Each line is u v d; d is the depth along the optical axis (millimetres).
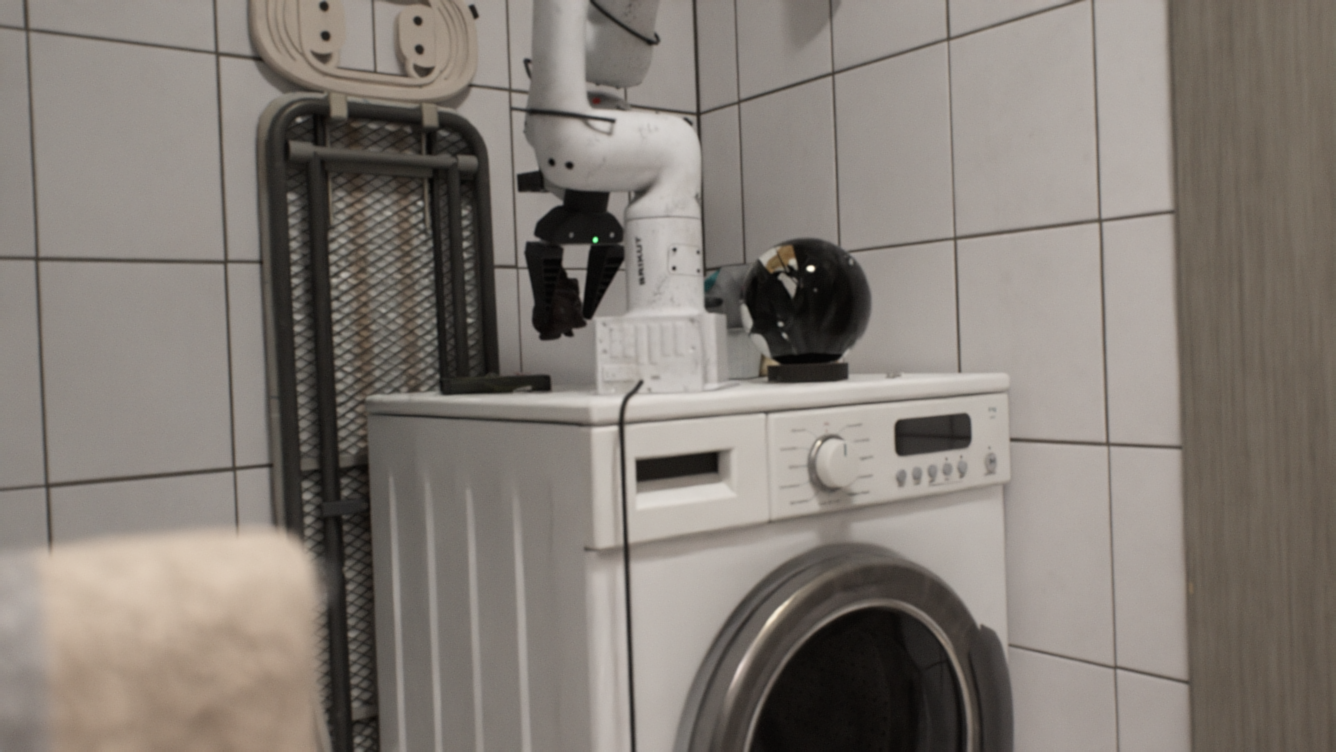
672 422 1047
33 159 1258
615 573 1017
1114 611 1283
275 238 1367
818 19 1614
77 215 1283
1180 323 1196
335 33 1445
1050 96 1322
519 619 1110
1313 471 1073
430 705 1277
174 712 311
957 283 1440
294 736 330
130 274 1316
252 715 323
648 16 1219
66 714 295
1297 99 1072
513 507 1109
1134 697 1266
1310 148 1064
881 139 1529
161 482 1334
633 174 1123
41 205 1262
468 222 1566
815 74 1623
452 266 1511
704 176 1829
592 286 1390
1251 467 1123
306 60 1424
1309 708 1084
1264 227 1103
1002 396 1346
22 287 1249
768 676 1076
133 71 1321
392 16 1516
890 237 1523
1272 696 1114
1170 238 1213
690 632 1068
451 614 1237
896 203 1513
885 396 1219
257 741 324
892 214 1519
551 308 1355
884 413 1220
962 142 1424
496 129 1610
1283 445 1095
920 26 1470
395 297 1497
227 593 322
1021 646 1383
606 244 1378
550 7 1065
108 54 1305
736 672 1051
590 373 1702
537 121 1098
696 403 1060
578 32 1067
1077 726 1325
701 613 1076
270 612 327
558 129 1081
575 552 1022
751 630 1077
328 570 354
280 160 1370
